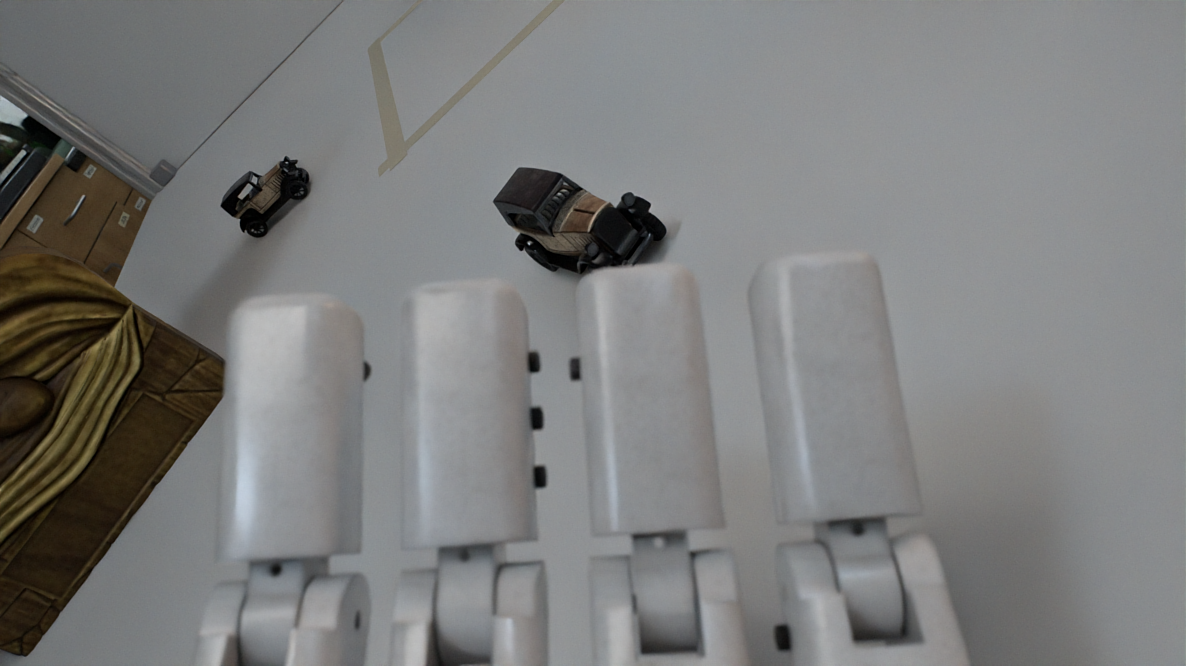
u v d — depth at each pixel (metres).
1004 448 0.133
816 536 0.086
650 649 0.079
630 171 0.260
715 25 0.281
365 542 0.234
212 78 0.821
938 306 0.157
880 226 0.178
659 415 0.082
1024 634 0.116
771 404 0.085
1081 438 0.126
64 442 0.338
